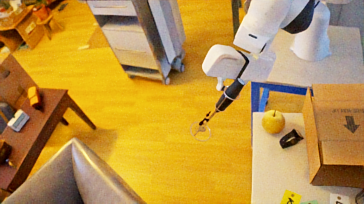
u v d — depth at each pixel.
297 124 0.880
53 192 1.005
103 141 1.970
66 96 1.734
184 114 1.957
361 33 1.492
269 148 0.847
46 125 1.581
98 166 0.975
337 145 0.634
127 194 0.875
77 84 2.528
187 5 3.044
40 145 1.538
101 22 1.925
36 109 1.641
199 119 1.893
